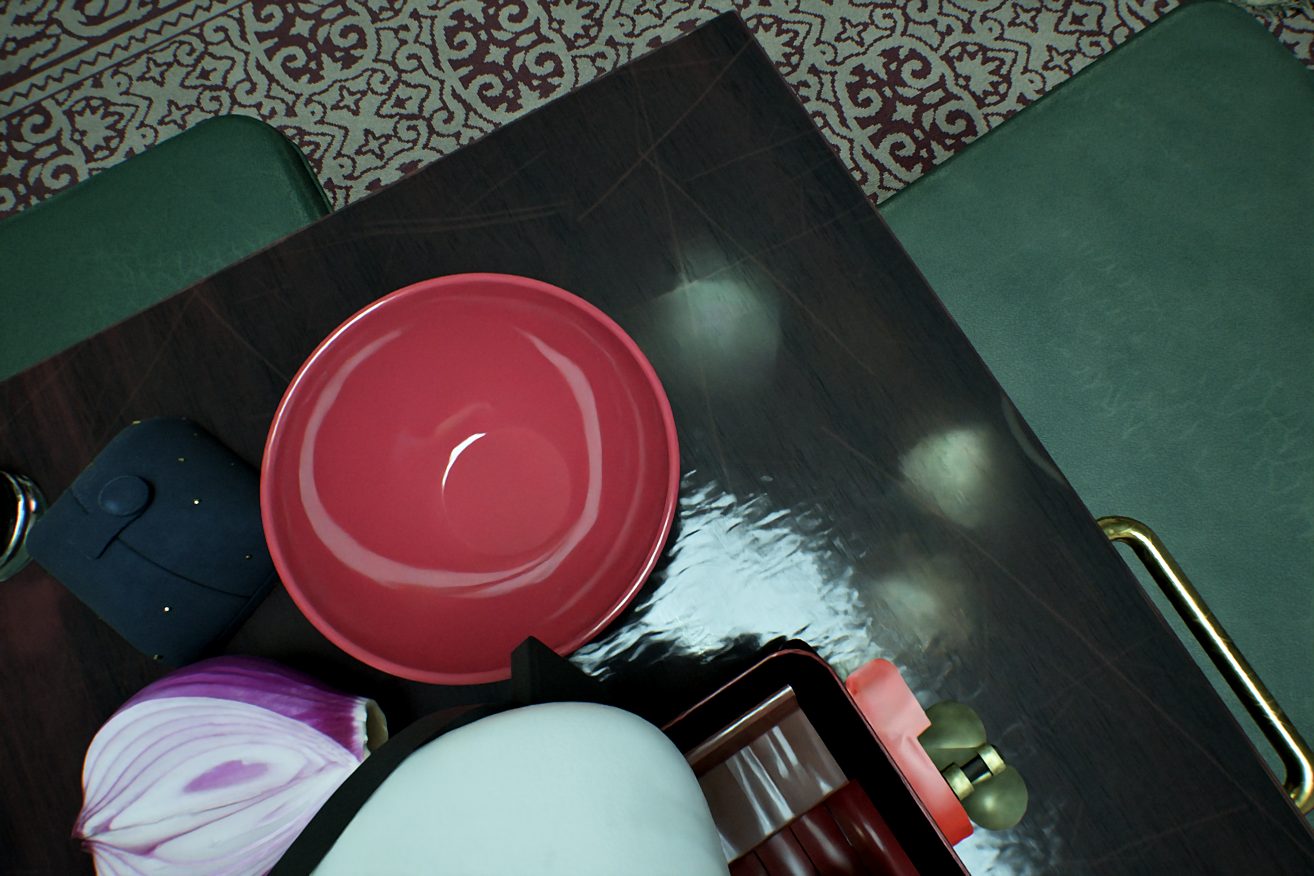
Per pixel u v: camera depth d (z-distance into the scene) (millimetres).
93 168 982
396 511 261
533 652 133
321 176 972
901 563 271
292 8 1026
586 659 266
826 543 273
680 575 272
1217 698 259
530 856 84
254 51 1013
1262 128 497
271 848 207
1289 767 289
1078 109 507
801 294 293
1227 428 454
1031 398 463
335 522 244
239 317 296
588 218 302
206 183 508
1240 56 512
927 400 283
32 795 261
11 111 1002
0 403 291
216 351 293
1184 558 440
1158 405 458
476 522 268
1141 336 467
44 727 266
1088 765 255
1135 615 265
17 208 972
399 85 997
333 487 246
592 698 137
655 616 269
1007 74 981
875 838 184
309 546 232
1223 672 297
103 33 1024
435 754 103
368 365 248
